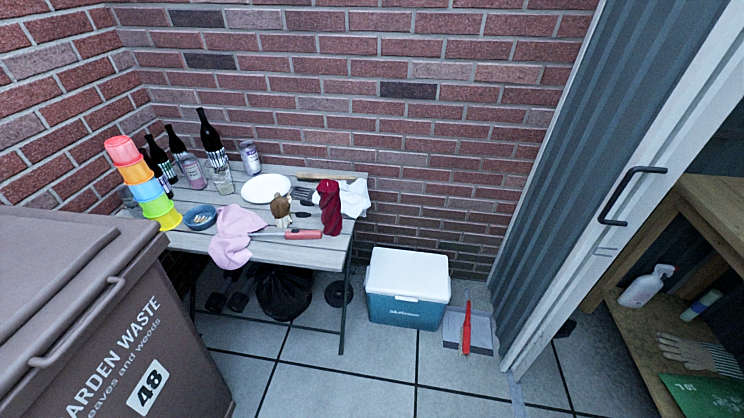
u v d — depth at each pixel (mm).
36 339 508
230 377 1386
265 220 1142
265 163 1485
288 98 1251
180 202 1227
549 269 1040
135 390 745
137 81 1300
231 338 1523
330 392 1335
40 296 551
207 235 1084
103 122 1175
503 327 1451
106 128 1189
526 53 1010
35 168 976
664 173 654
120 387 700
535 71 1038
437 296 1346
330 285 1736
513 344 1274
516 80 1065
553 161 1088
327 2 1011
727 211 953
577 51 983
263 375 1391
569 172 991
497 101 1129
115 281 609
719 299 1335
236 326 1572
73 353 557
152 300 765
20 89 920
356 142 1329
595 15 904
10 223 693
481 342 1497
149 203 1025
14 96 908
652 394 1137
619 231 789
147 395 787
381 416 1265
